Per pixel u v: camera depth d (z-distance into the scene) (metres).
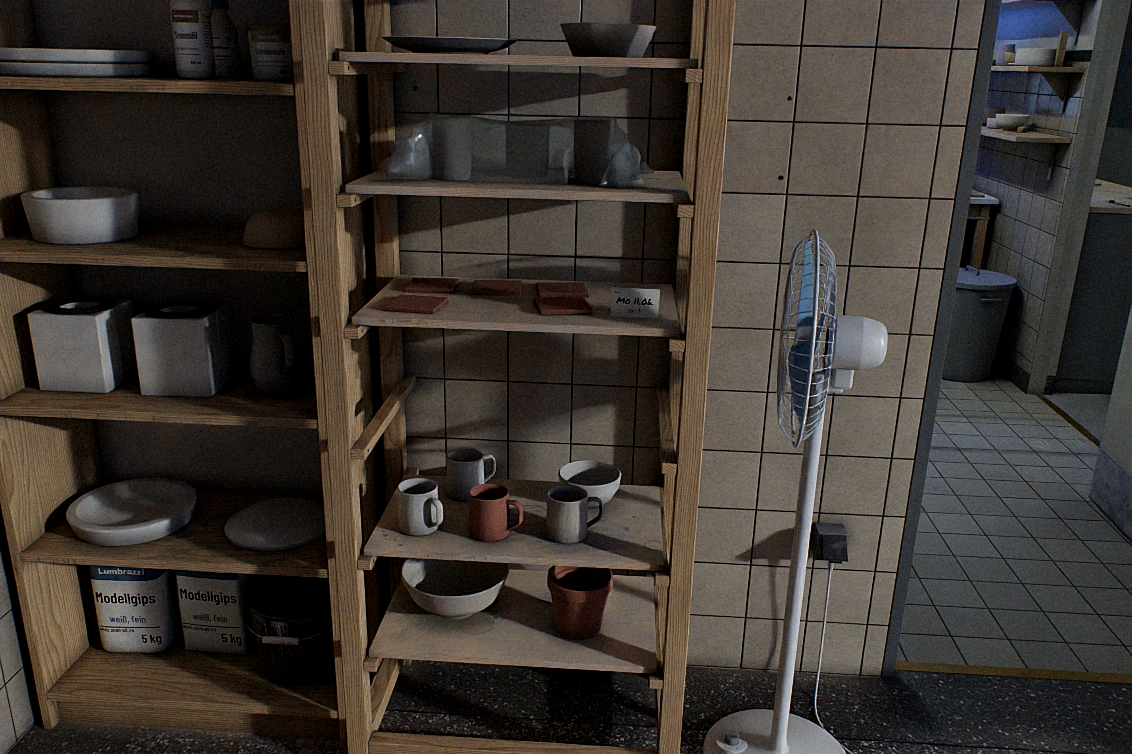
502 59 1.564
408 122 2.048
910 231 2.050
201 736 2.167
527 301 1.866
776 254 2.086
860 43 1.934
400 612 2.102
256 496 2.312
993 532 3.196
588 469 2.146
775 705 2.073
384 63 1.819
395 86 2.026
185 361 1.961
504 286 1.945
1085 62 4.102
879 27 1.922
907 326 2.119
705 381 1.701
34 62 1.724
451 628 2.048
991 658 2.514
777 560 2.332
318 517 2.155
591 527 1.992
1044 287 4.409
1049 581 2.898
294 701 2.137
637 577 2.265
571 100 2.010
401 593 2.177
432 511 1.934
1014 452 3.864
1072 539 3.162
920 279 2.083
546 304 1.807
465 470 2.068
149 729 2.186
